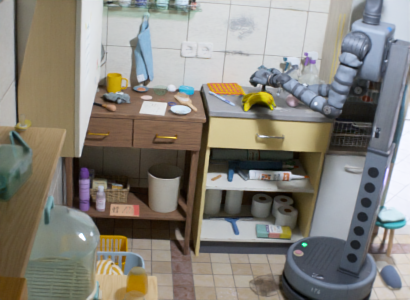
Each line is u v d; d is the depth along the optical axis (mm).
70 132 1727
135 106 2823
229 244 3143
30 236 895
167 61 3040
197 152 2857
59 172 2780
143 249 3138
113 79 2926
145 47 2929
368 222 2571
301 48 3060
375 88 3145
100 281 1534
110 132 2755
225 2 2929
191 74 3080
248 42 3027
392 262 3200
